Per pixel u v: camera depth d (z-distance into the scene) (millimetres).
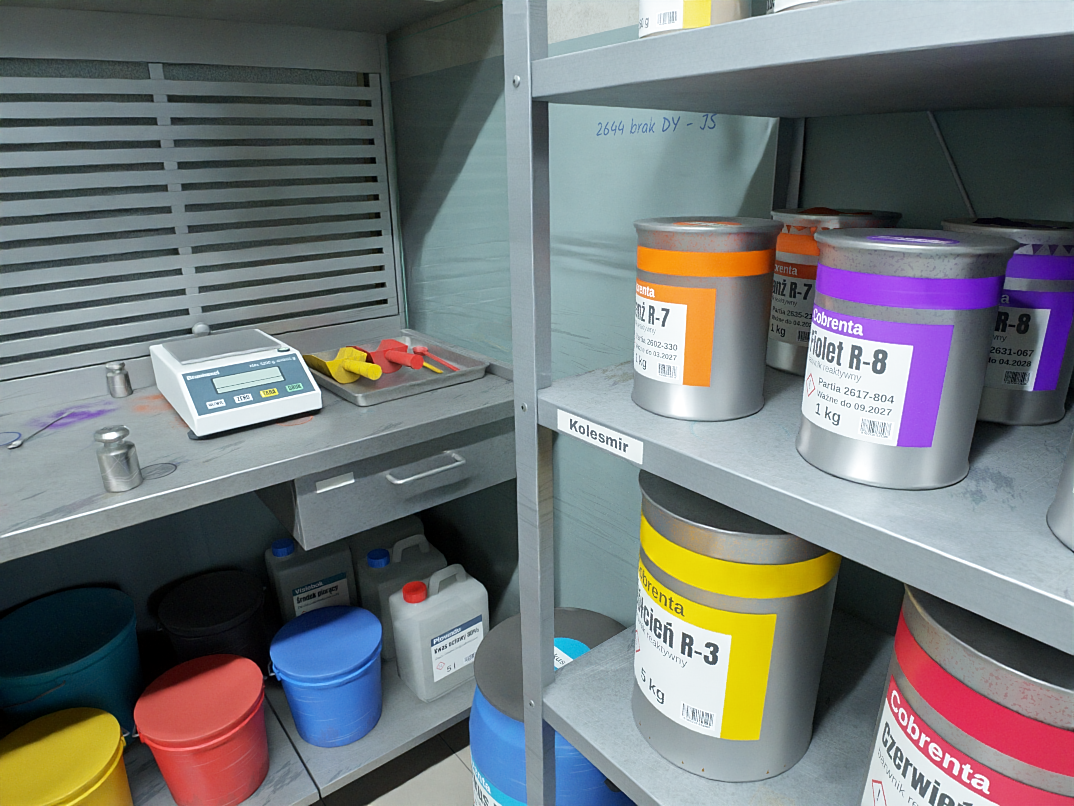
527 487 707
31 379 1193
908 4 332
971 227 546
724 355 570
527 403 673
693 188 990
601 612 1407
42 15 1068
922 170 739
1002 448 521
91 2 1057
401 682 1522
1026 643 435
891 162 763
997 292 423
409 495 1157
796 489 463
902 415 442
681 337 571
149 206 1244
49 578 1427
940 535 401
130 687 1331
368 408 1177
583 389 680
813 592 611
